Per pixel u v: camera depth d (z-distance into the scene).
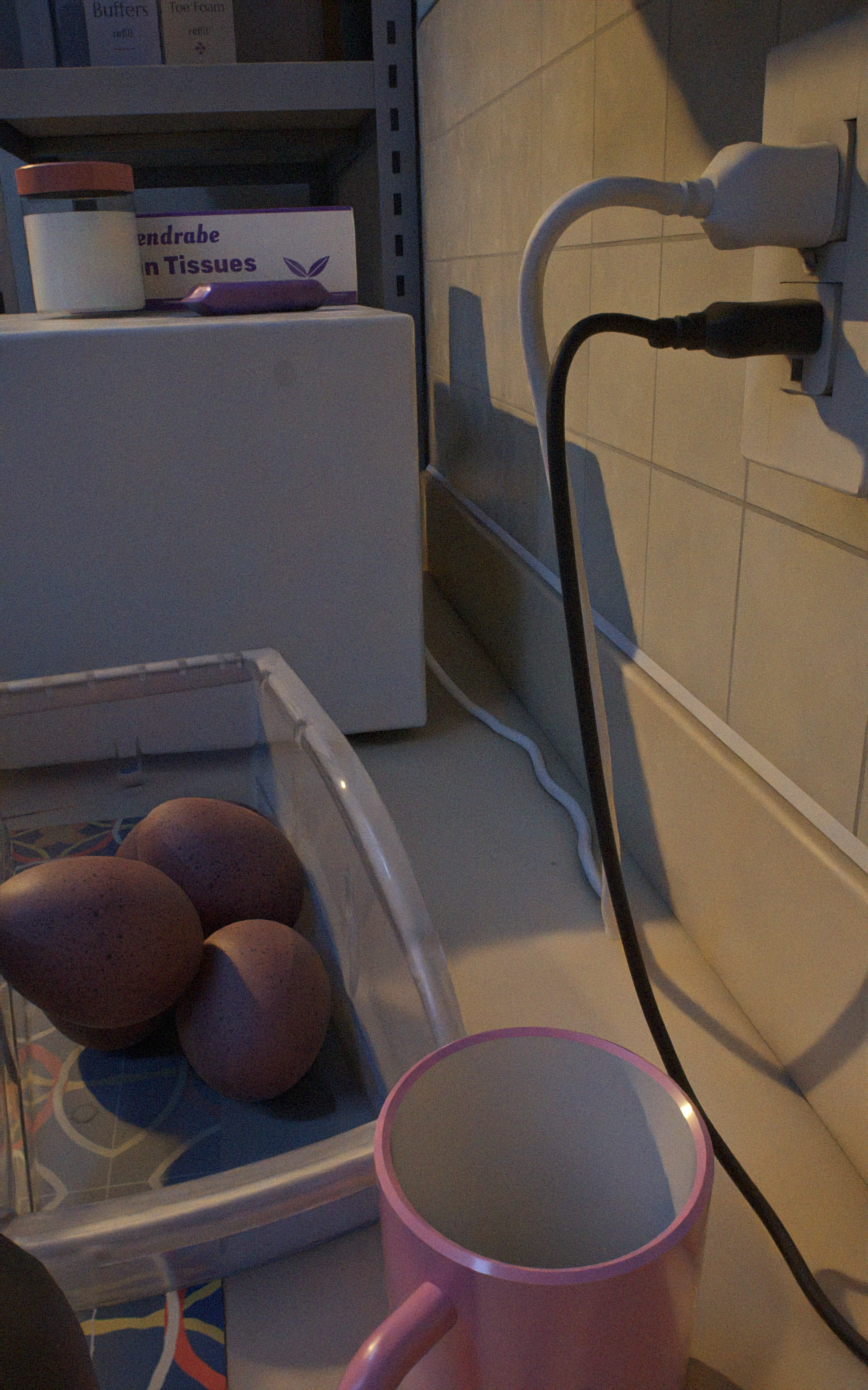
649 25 0.471
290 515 0.640
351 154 1.510
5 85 0.982
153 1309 0.324
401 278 1.097
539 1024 0.443
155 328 0.593
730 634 0.448
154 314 0.792
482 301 0.828
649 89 0.479
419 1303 0.231
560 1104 0.300
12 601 0.631
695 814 0.474
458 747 0.704
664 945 0.491
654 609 0.530
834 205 0.278
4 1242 0.121
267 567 0.648
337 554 0.653
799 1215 0.349
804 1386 0.295
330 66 1.021
